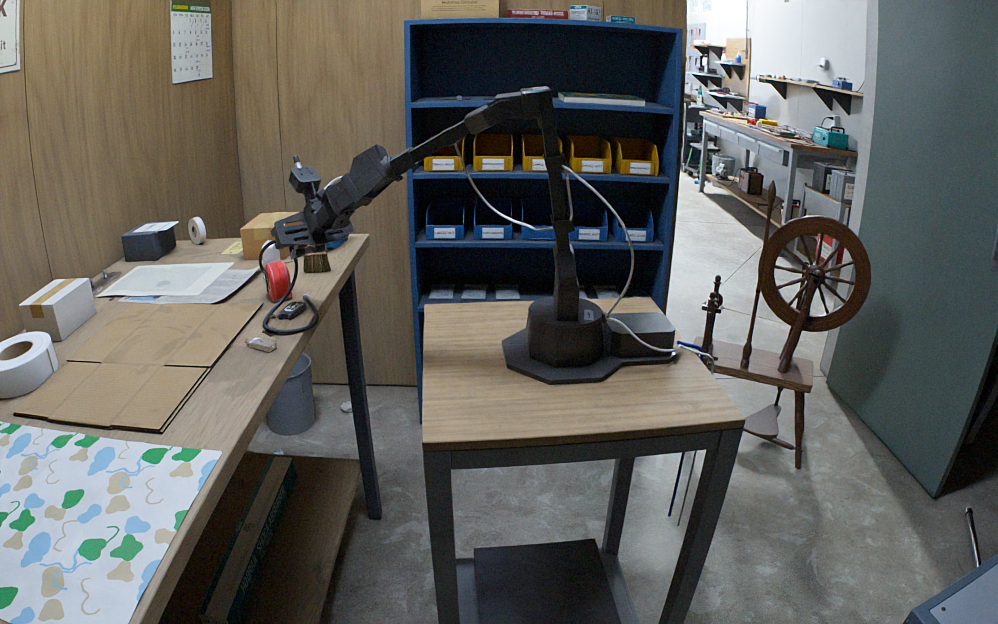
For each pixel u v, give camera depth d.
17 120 0.935
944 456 1.760
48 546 0.508
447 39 2.027
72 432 0.709
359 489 2.019
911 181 1.908
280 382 0.904
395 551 1.756
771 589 1.555
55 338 0.972
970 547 1.543
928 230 1.841
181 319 1.052
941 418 1.793
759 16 5.560
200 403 0.805
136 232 1.388
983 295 1.565
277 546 1.459
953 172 1.657
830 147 4.049
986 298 1.550
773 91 5.501
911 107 1.830
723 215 5.488
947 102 1.618
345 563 1.697
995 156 1.426
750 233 4.960
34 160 1.020
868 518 1.777
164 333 0.996
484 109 0.838
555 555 1.428
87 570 0.490
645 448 0.864
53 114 1.063
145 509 0.591
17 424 0.711
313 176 1.012
